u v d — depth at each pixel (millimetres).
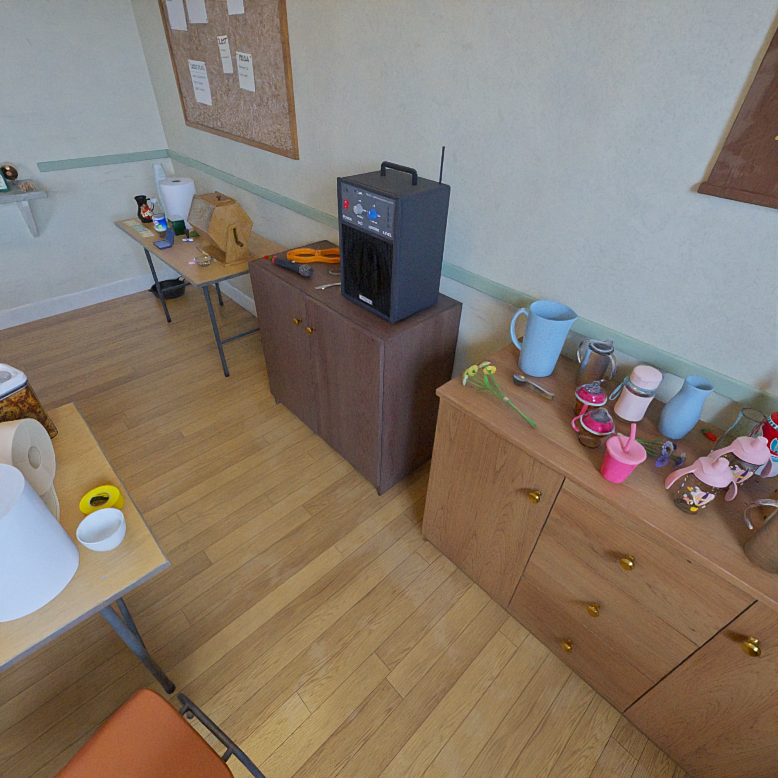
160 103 3005
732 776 1120
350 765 1276
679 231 1122
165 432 2311
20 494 812
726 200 1028
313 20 1713
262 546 1814
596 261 1306
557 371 1416
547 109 1230
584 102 1156
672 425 1157
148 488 2024
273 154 2284
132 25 2771
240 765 1267
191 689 1410
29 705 1363
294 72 1913
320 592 1671
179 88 2679
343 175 1959
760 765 1041
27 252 2948
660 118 1054
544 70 1194
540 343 1308
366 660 1493
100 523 1024
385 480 1993
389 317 1561
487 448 1282
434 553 1814
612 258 1269
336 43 1677
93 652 1484
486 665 1493
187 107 2721
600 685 1360
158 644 1511
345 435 1985
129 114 2974
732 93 946
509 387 1341
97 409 2433
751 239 1025
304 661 1484
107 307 3330
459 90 1395
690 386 1094
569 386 1355
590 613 1207
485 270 1612
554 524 1210
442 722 1364
